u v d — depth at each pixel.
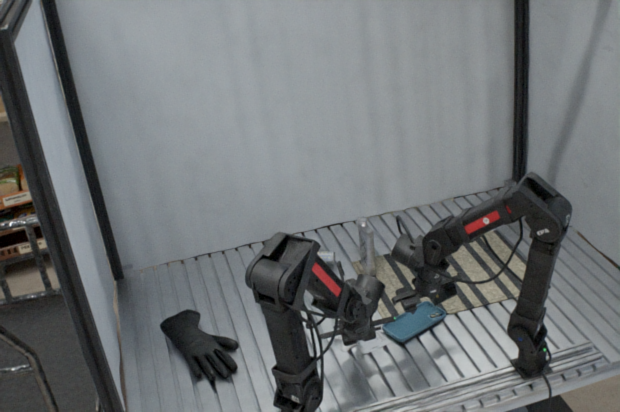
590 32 1.733
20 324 2.908
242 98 1.951
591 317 1.707
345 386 1.609
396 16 1.940
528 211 1.326
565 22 1.827
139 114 1.899
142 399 1.661
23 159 1.018
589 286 1.817
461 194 2.282
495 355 1.636
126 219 2.035
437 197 2.261
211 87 1.913
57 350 2.732
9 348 2.775
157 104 1.899
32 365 1.983
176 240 2.108
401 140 2.133
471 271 1.921
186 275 2.090
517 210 1.357
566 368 1.550
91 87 1.829
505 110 2.170
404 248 1.562
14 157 3.891
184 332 1.778
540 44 1.984
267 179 2.086
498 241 2.031
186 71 1.872
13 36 0.960
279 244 1.329
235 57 1.890
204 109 1.937
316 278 1.335
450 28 1.994
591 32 1.729
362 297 1.504
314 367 1.401
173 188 2.027
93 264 1.683
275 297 1.250
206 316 1.889
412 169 2.192
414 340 1.716
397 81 2.037
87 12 1.731
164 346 1.801
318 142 2.074
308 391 1.399
